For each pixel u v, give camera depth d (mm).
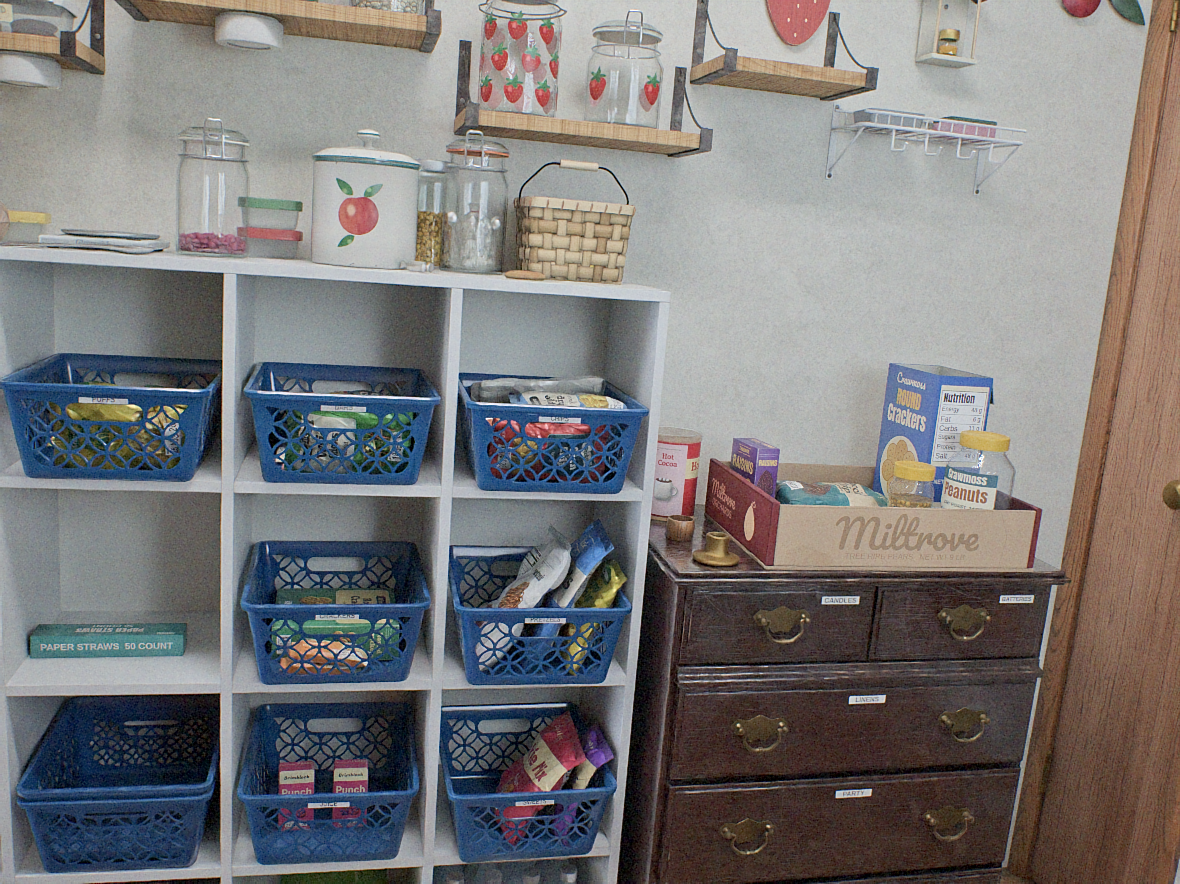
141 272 1626
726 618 1546
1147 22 1938
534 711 1887
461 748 1916
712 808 1594
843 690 1603
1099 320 2047
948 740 1668
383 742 1879
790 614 1567
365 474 1467
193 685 1482
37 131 1559
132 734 1773
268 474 1436
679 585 1509
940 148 1718
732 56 1602
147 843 1556
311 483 1460
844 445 1975
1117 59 1940
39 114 1555
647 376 1572
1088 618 2080
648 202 1794
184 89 1593
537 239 1569
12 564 1442
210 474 1466
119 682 1464
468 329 1761
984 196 1935
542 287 1477
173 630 1575
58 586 1683
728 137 1802
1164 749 1870
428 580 1677
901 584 1593
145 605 1733
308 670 1520
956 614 1635
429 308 1739
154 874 1526
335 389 1732
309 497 1759
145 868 1524
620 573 1632
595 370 1826
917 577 1598
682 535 1660
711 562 1540
